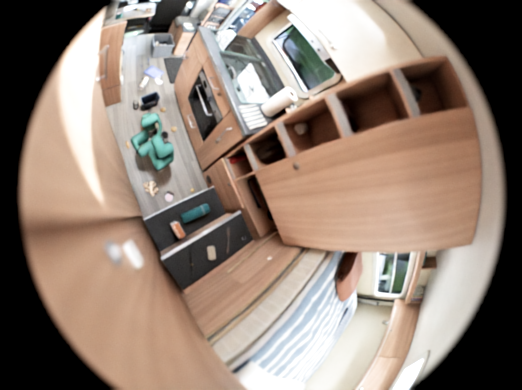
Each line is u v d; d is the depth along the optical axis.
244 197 1.174
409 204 0.371
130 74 0.905
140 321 0.136
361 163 0.464
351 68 0.481
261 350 0.408
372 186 0.463
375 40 0.298
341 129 0.479
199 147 1.289
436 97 0.248
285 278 0.758
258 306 0.618
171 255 0.776
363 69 0.443
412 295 0.727
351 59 0.451
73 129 0.093
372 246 0.536
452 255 0.305
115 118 0.883
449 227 0.241
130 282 0.207
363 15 0.223
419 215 0.346
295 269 0.788
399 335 0.520
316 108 0.598
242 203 1.162
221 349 0.392
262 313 0.557
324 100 0.503
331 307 0.801
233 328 0.511
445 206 0.251
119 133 0.932
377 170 0.429
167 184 1.254
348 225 0.596
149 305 0.221
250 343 0.427
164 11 0.598
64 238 0.059
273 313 0.543
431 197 0.295
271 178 0.815
